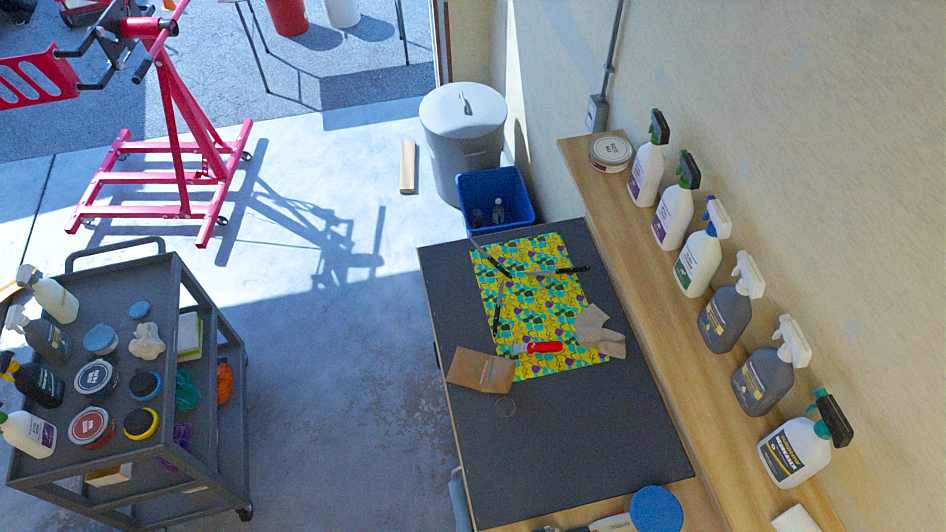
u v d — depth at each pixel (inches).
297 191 137.75
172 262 82.17
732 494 44.52
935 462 33.78
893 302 34.70
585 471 65.42
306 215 133.21
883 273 35.04
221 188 131.68
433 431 102.70
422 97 158.13
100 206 128.71
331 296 119.92
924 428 34.13
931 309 32.14
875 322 36.41
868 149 34.35
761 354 44.77
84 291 81.04
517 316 77.49
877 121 33.31
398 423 103.64
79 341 76.28
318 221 132.09
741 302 46.58
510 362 72.02
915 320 33.35
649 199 60.99
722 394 49.41
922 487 35.08
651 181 58.79
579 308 78.12
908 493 36.28
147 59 96.30
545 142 105.30
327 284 121.72
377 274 123.10
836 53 35.31
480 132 114.69
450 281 81.11
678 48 53.54
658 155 57.09
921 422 34.27
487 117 116.61
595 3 70.48
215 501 89.70
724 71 47.17
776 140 42.49
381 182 139.17
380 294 120.08
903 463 36.25
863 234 36.02
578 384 71.71
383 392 107.19
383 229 130.45
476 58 140.39
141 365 74.10
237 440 95.44
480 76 144.91
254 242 128.67
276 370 110.06
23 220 133.44
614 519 60.56
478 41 136.71
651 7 57.01
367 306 118.37
